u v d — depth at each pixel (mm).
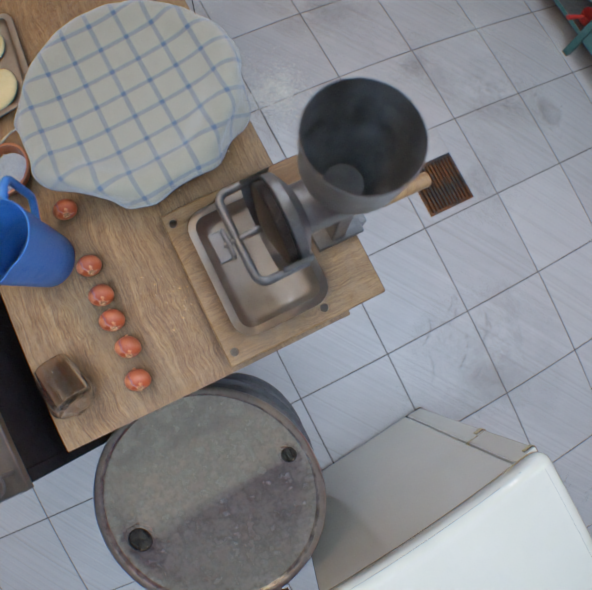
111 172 721
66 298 843
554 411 1740
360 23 1873
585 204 1841
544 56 1912
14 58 886
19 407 808
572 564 839
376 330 1736
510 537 840
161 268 858
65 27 743
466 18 1909
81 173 714
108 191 719
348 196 472
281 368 1703
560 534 845
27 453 760
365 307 1742
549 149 1859
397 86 1847
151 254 860
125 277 853
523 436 1722
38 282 765
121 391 831
